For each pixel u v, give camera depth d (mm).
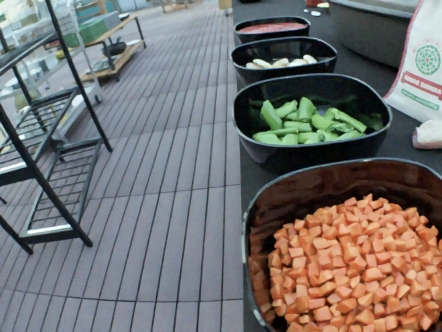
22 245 1238
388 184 234
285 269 208
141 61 3382
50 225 1436
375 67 527
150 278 1108
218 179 1502
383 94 441
